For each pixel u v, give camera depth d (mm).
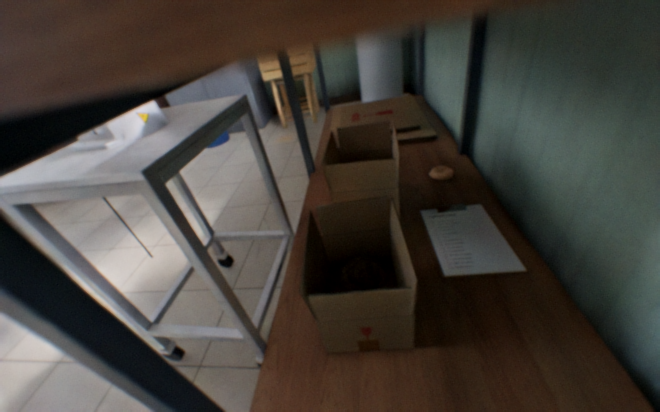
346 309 529
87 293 269
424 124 1542
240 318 656
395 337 592
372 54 2238
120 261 1431
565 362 544
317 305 522
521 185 865
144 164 436
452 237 860
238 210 1614
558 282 680
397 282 760
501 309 653
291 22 75
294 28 76
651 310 483
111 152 532
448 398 533
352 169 829
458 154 1270
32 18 81
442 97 1640
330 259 839
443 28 1491
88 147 576
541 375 534
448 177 1110
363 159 1127
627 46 479
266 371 642
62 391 907
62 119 276
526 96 791
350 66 2749
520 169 862
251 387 803
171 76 88
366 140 1081
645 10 444
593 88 559
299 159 2029
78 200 2211
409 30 74
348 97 2931
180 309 1092
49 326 238
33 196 496
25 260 225
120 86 91
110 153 527
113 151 535
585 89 579
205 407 421
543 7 683
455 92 1399
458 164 1202
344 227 763
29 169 547
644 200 476
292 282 844
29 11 80
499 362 566
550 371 537
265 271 1171
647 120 458
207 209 1694
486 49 1011
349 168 828
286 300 794
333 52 2690
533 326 609
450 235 869
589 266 616
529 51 757
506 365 559
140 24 79
